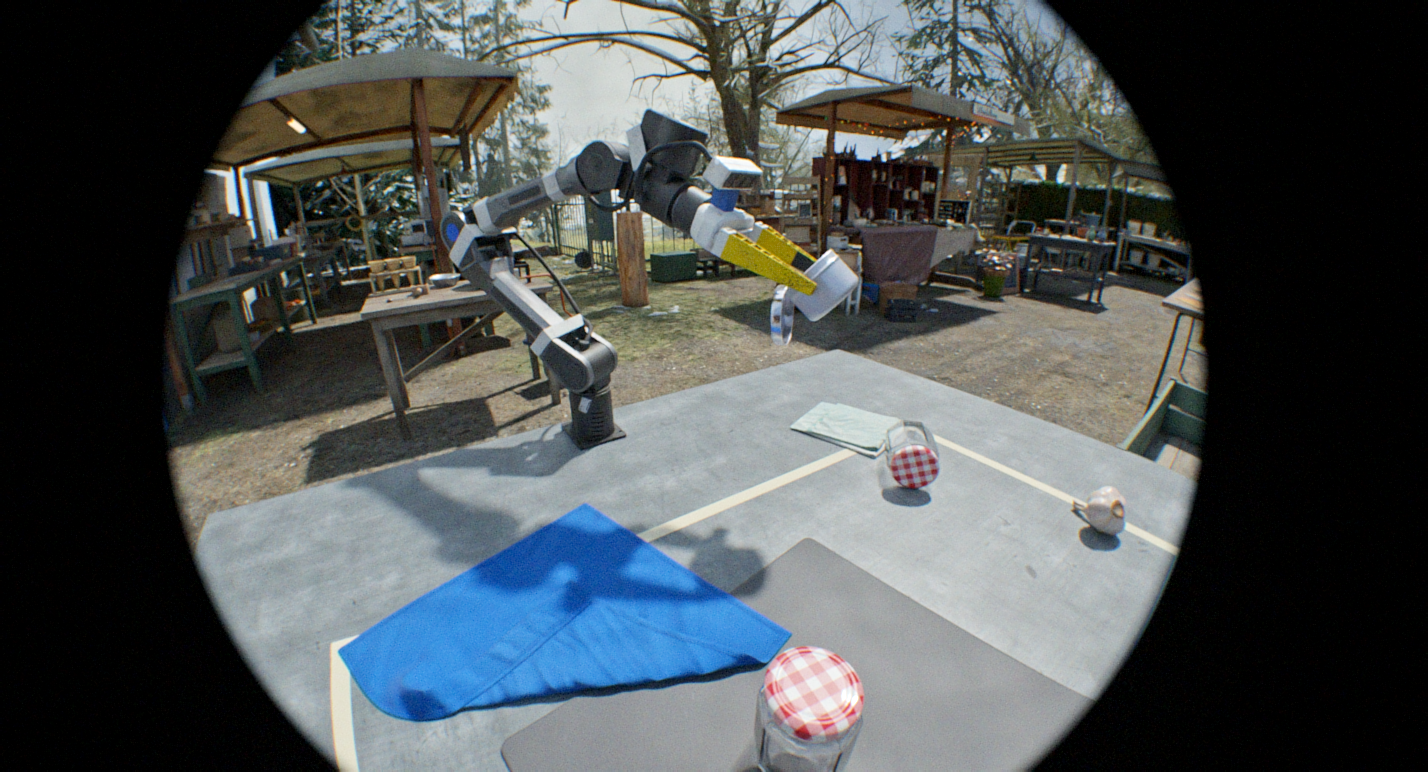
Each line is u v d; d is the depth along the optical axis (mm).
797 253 530
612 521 543
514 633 386
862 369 995
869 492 583
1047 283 6290
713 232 484
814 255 5288
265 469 2049
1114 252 8180
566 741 304
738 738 306
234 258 3784
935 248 5333
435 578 457
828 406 815
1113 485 556
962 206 5722
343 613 406
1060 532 485
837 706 249
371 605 419
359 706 317
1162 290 6180
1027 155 7767
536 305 698
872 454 661
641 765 289
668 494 592
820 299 468
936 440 699
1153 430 1405
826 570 458
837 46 7969
